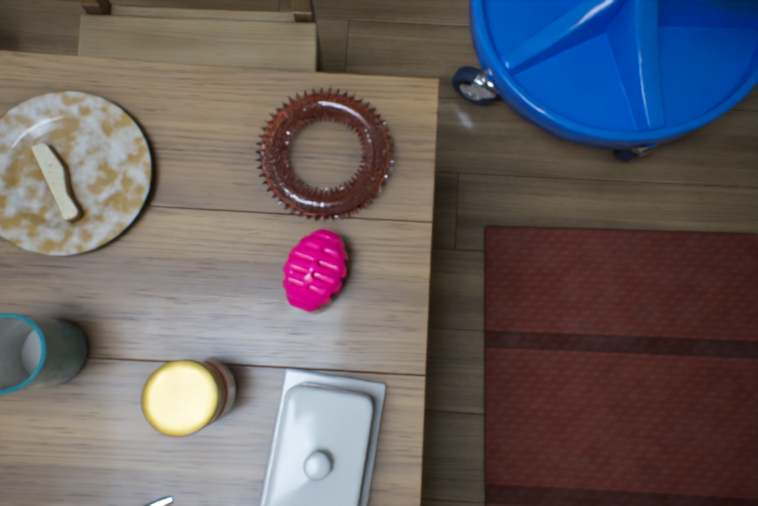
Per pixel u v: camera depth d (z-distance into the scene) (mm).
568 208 1509
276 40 1083
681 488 1406
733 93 1315
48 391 710
